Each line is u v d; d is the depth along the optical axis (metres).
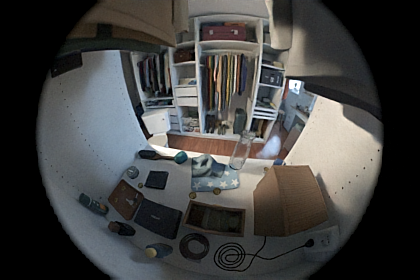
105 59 0.189
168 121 1.539
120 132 0.383
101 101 0.245
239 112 1.826
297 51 0.087
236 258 0.143
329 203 0.108
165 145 1.343
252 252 0.151
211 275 0.093
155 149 0.576
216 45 1.190
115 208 0.217
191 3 0.463
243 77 1.278
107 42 0.054
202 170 0.436
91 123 0.212
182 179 0.416
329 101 0.169
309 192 0.146
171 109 1.857
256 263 0.111
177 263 0.124
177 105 1.784
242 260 0.131
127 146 0.436
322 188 0.164
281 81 1.218
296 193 0.158
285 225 0.106
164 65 1.391
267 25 0.732
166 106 1.831
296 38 0.083
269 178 0.242
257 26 0.798
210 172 0.428
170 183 0.394
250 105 1.680
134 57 1.249
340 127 0.129
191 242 0.198
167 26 0.111
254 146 1.904
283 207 0.140
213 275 0.093
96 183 0.216
